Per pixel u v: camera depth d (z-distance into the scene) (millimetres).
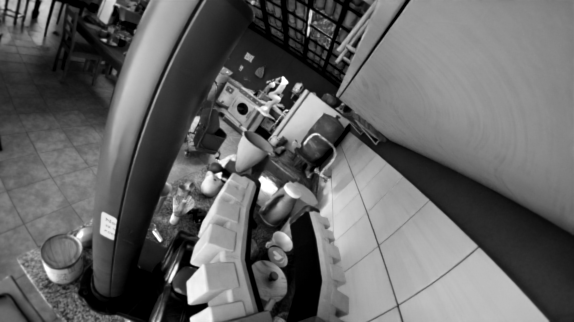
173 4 63
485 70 78
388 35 124
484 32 60
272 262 541
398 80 186
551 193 95
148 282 224
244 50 4024
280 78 3098
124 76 75
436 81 130
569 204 81
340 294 78
